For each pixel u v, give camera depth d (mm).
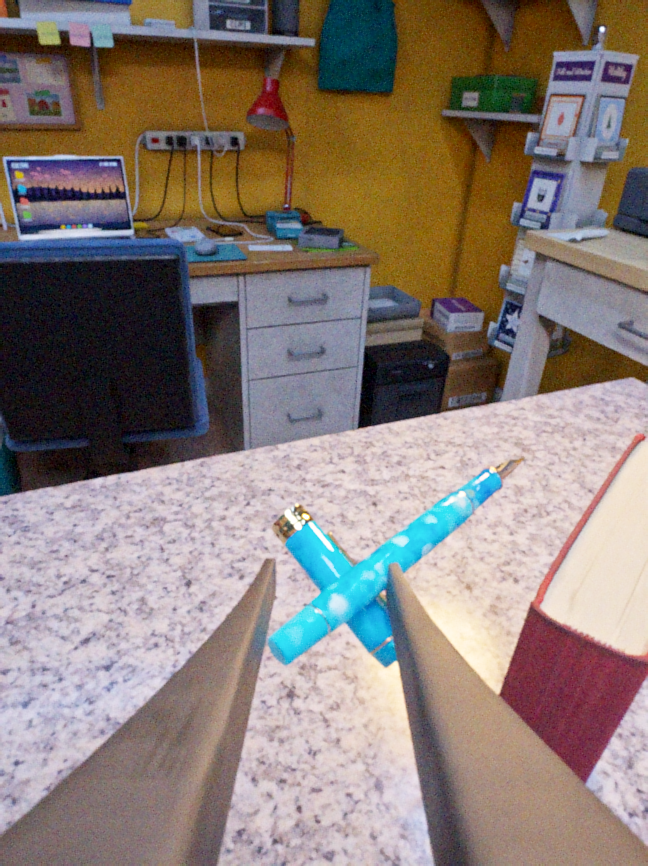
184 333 1149
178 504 566
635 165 1662
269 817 322
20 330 1069
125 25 1535
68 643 419
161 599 460
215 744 93
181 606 454
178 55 1802
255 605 144
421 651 122
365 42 1889
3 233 1766
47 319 1068
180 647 420
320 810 327
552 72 1439
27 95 1705
